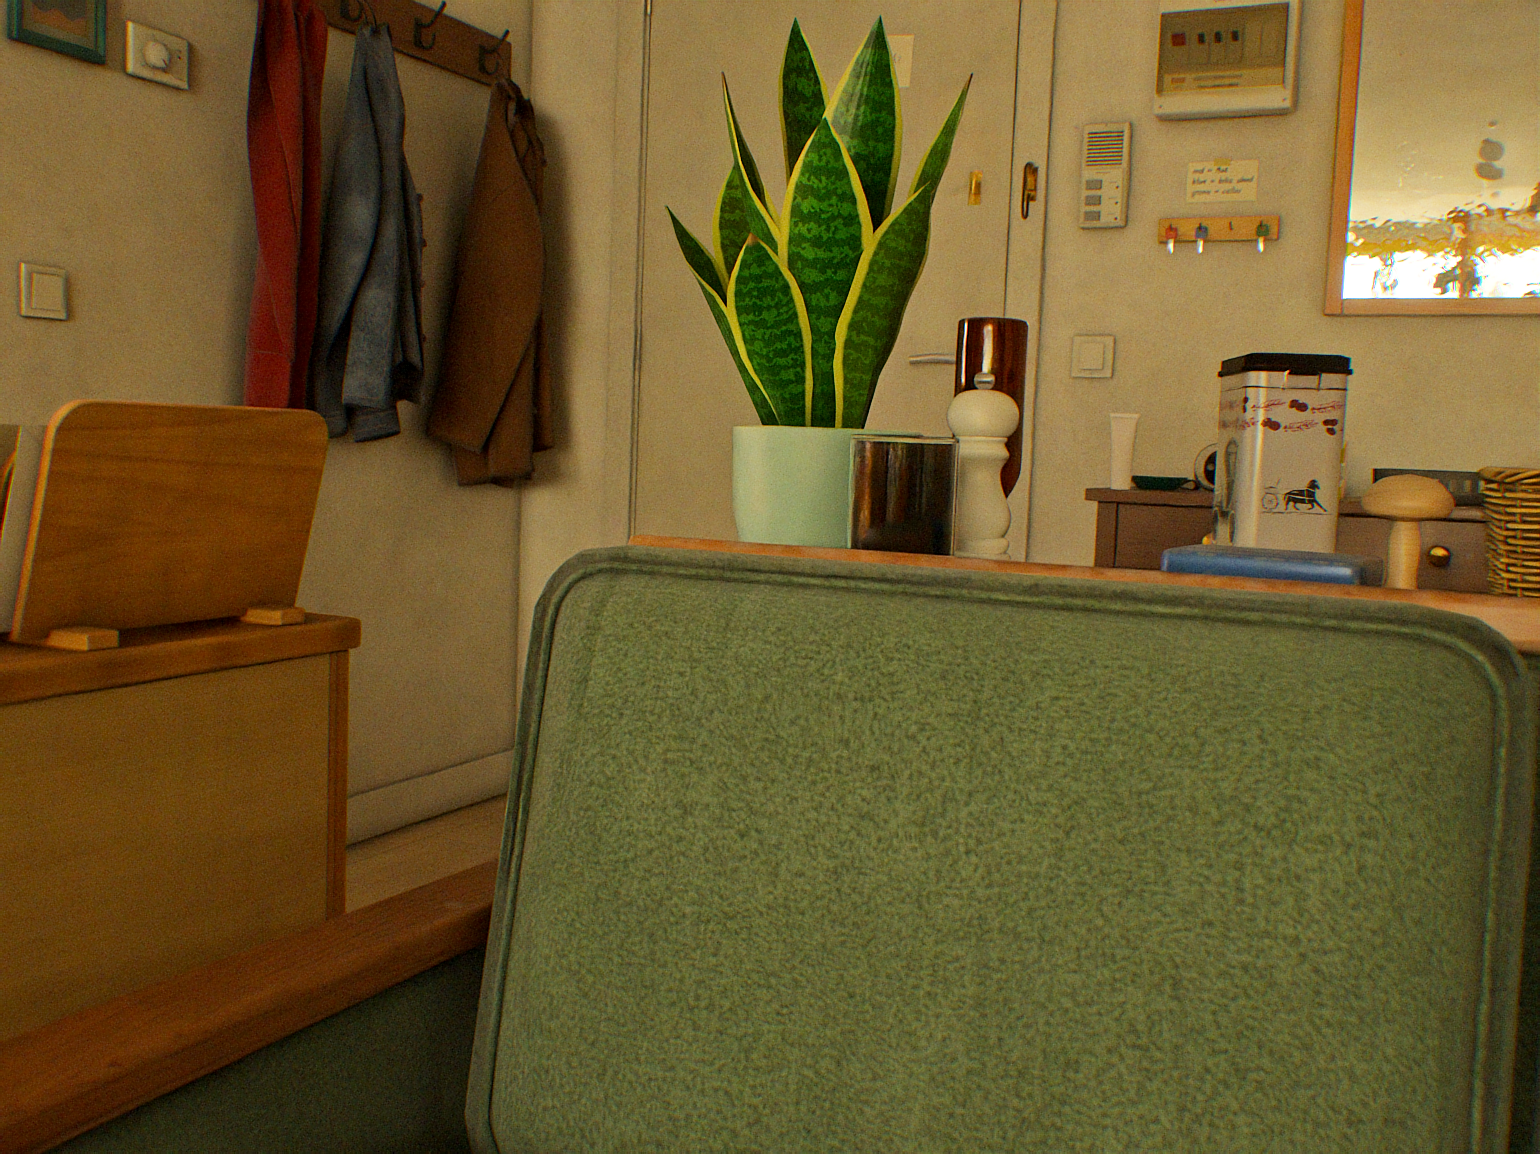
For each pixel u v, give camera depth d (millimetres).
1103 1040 706
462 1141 930
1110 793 726
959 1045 739
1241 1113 676
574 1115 824
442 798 3358
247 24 2696
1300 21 2752
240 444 868
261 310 2705
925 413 3127
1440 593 823
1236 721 706
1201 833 704
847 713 791
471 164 3308
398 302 2836
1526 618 802
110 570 813
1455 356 2691
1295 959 680
